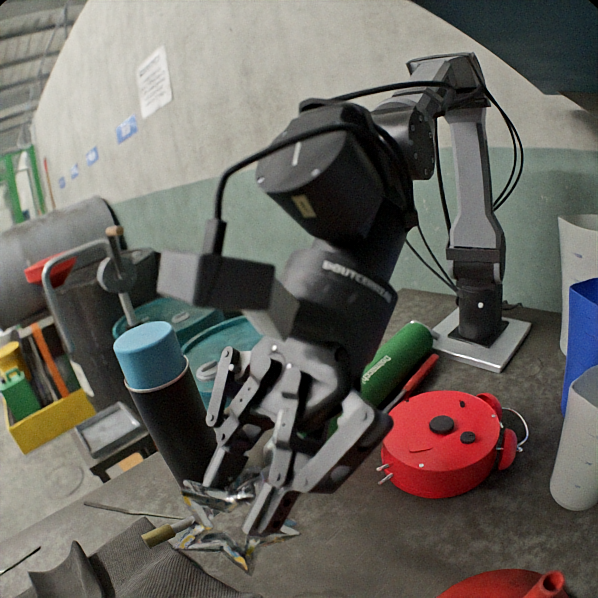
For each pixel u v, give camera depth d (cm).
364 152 20.7
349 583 25.5
